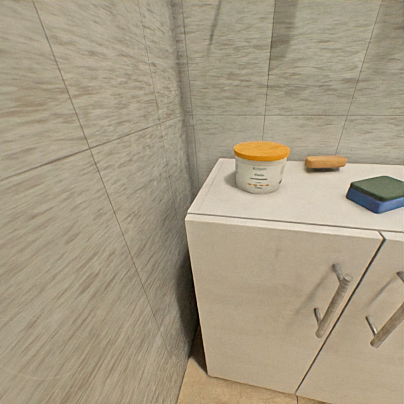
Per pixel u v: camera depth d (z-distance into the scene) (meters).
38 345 0.201
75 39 0.214
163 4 0.387
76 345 0.247
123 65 0.290
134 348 0.381
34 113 0.181
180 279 0.614
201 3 0.408
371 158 0.508
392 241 0.267
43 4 0.181
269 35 0.416
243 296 0.397
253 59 0.442
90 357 0.271
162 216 0.456
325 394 0.586
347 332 0.398
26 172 0.178
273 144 0.397
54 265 0.211
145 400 0.445
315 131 0.498
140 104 0.339
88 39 0.229
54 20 0.191
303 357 0.488
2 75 0.156
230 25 0.418
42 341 0.204
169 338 0.561
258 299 0.393
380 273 0.300
